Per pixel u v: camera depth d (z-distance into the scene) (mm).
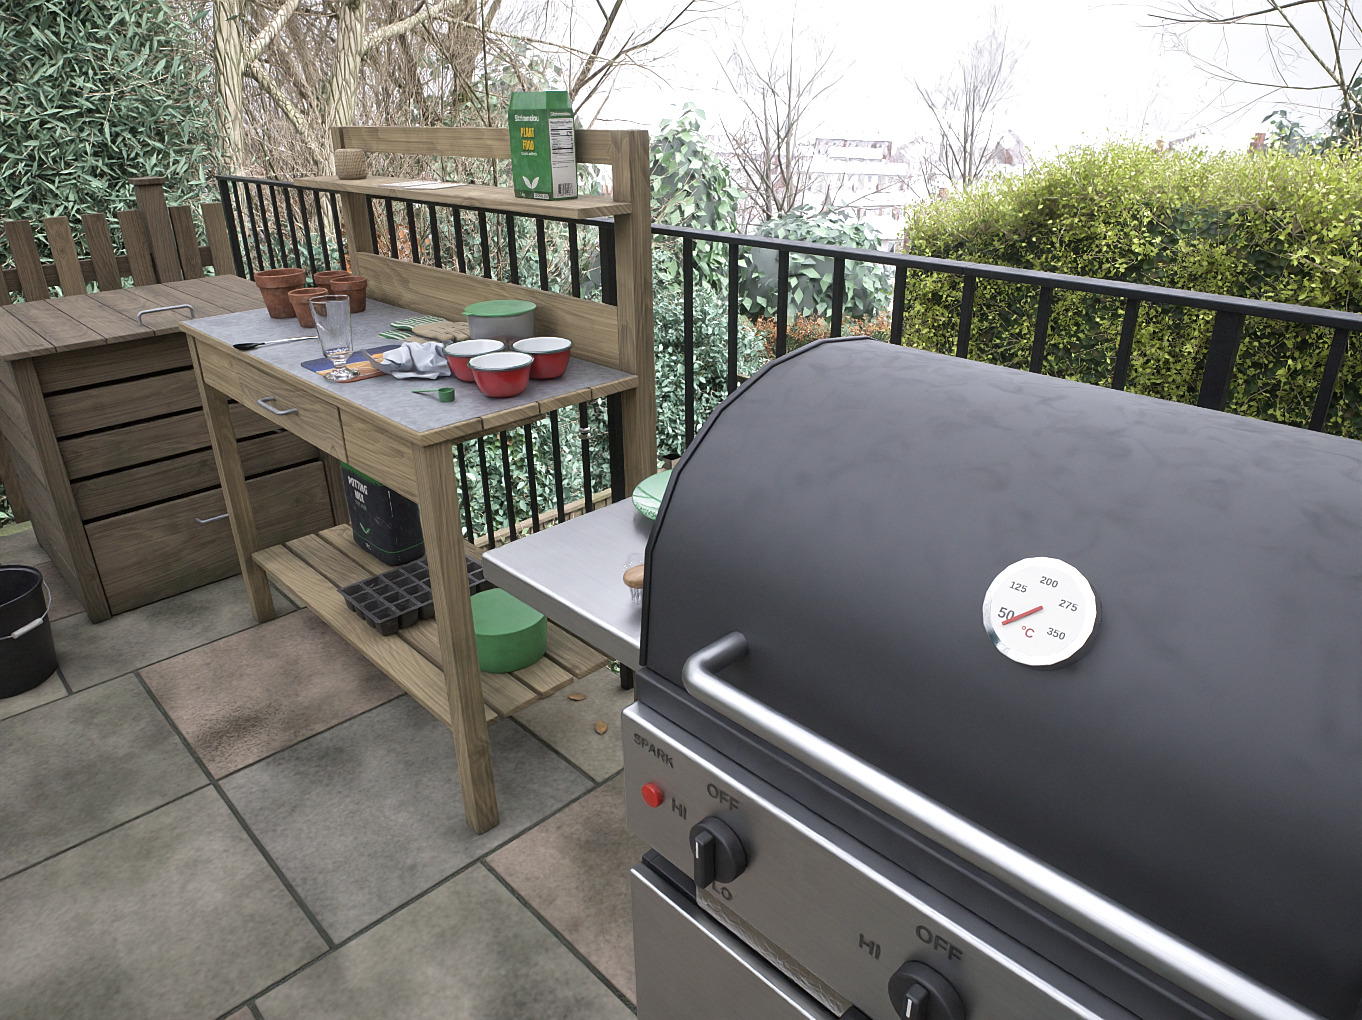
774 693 700
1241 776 474
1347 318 966
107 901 1662
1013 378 755
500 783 1957
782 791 708
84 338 2357
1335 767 449
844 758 577
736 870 727
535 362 1685
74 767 2007
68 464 2434
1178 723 498
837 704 656
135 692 2268
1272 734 469
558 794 1925
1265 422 663
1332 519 520
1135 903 520
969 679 578
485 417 1527
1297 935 459
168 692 2266
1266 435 620
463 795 1808
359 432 1657
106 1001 1471
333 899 1670
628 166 1598
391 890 1689
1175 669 503
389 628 2092
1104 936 463
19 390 2282
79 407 2414
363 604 2133
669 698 780
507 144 1847
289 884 1707
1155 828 503
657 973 907
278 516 2873
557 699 2232
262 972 1525
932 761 605
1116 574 546
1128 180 5436
